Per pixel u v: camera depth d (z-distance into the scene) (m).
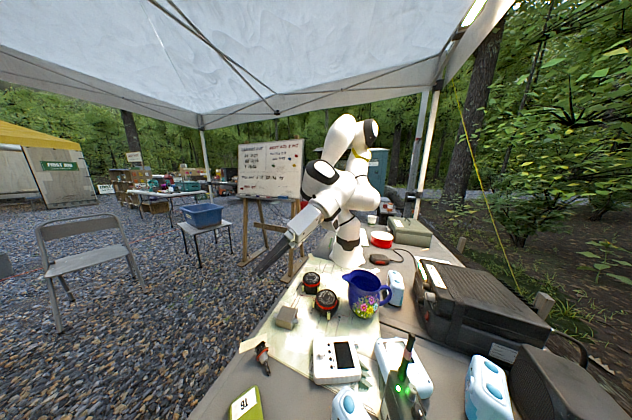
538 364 0.245
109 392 0.757
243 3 0.967
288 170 1.482
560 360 0.251
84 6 0.993
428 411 0.266
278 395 0.284
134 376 0.816
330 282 0.577
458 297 0.355
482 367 0.265
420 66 1.117
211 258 1.933
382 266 0.681
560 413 0.207
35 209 4.293
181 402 0.724
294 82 1.444
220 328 1.073
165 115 1.826
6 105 8.270
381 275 0.620
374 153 5.631
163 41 1.313
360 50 1.108
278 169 1.529
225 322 1.113
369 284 0.481
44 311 1.188
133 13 1.116
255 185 1.666
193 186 3.177
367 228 1.149
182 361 0.883
